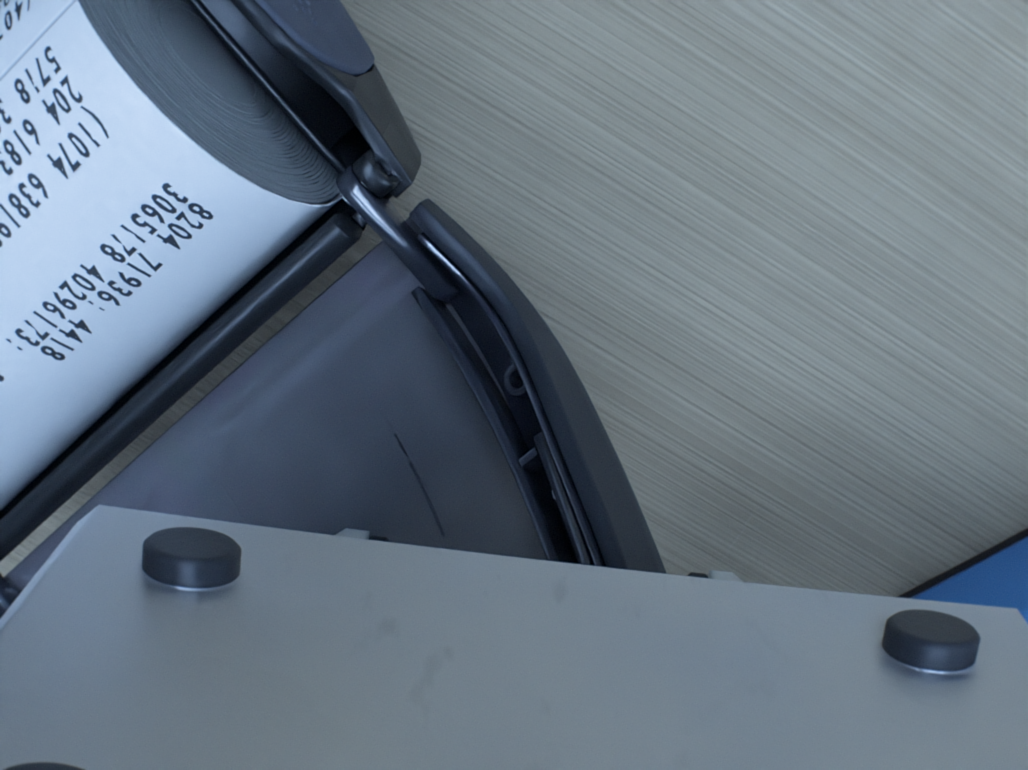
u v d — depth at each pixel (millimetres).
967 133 200
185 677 89
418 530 174
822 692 96
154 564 101
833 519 223
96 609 96
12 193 161
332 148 177
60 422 180
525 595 106
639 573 112
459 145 207
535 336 162
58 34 157
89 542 106
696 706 93
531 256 212
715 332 214
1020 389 213
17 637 91
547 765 84
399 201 211
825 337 213
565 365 164
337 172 181
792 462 221
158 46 165
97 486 231
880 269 209
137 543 107
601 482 152
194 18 177
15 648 89
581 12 199
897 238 207
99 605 97
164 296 170
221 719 85
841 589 228
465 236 168
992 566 215
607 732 88
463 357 169
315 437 181
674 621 104
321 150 176
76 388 176
